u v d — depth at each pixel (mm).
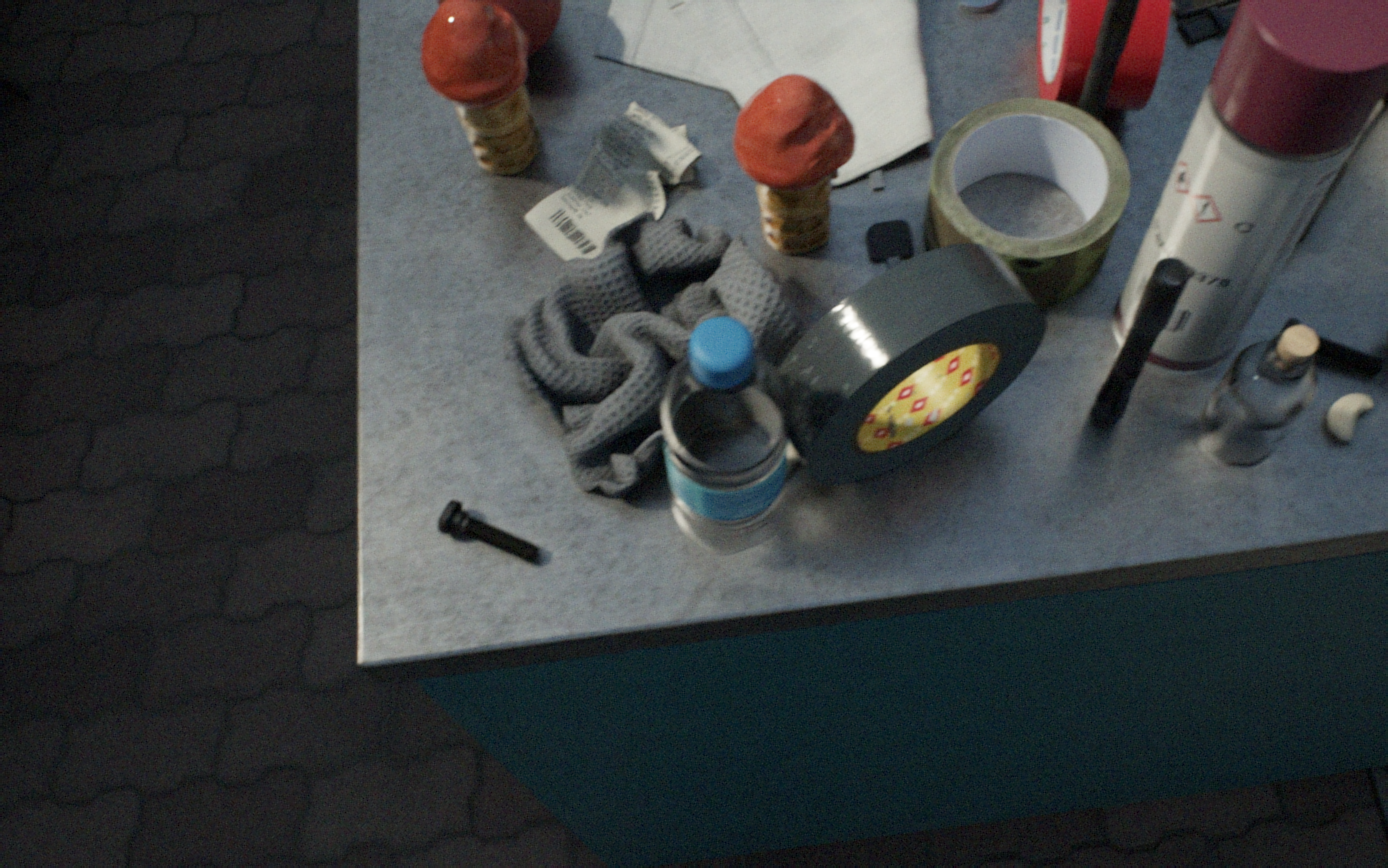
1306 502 649
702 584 651
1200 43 774
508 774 1515
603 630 645
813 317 712
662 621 645
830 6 785
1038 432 675
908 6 777
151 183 1913
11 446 1741
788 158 640
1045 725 960
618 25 802
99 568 1658
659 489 675
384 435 698
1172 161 740
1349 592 733
